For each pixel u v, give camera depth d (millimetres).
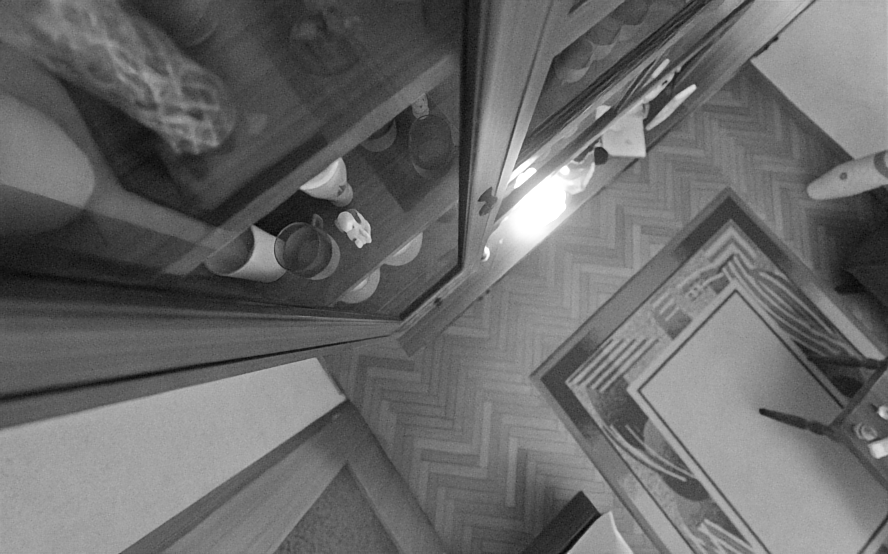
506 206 902
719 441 1777
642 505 1716
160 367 220
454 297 1299
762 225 2018
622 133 1440
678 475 1744
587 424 1793
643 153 1422
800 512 1710
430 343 1884
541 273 1965
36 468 572
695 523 1699
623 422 1795
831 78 1919
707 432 1785
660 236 2011
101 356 171
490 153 347
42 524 536
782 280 1951
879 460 1328
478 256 994
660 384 1834
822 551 1675
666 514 1707
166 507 709
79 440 650
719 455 1763
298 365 1592
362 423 1740
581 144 934
